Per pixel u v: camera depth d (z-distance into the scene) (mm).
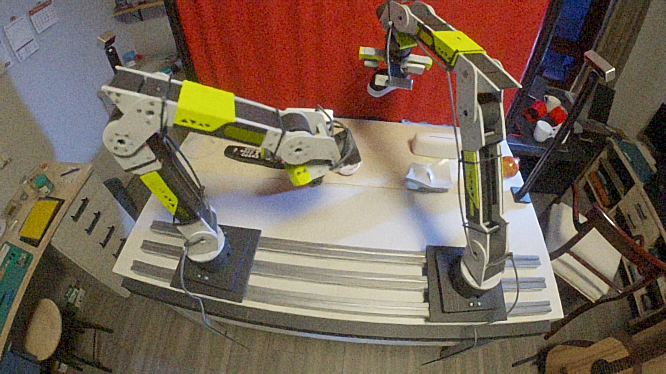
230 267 599
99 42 474
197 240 496
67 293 1247
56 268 1247
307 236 712
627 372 571
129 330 1251
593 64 438
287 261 666
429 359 1210
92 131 1548
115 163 1815
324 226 731
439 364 1188
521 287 569
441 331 550
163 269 608
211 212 510
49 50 1062
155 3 1423
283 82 954
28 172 1053
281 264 629
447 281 574
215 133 348
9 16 720
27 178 877
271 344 1274
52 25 1028
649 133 1397
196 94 337
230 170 858
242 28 814
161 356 1183
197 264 555
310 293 614
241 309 588
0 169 859
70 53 1229
